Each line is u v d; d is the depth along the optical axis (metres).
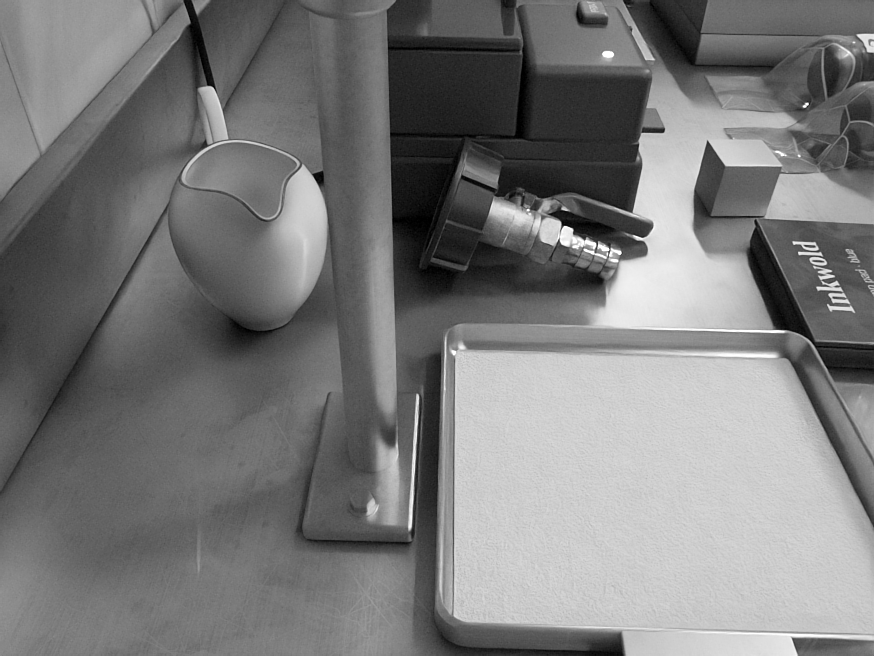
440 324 0.418
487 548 0.303
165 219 0.497
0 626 0.279
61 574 0.296
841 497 0.326
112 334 0.407
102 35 0.458
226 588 0.292
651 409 0.364
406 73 0.429
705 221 0.506
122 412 0.363
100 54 0.456
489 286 0.446
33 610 0.284
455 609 0.282
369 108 0.221
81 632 0.277
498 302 0.434
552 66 0.429
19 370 0.335
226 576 0.296
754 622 0.281
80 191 0.386
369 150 0.229
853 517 0.318
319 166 0.557
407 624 0.282
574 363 0.389
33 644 0.274
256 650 0.273
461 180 0.403
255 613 0.284
